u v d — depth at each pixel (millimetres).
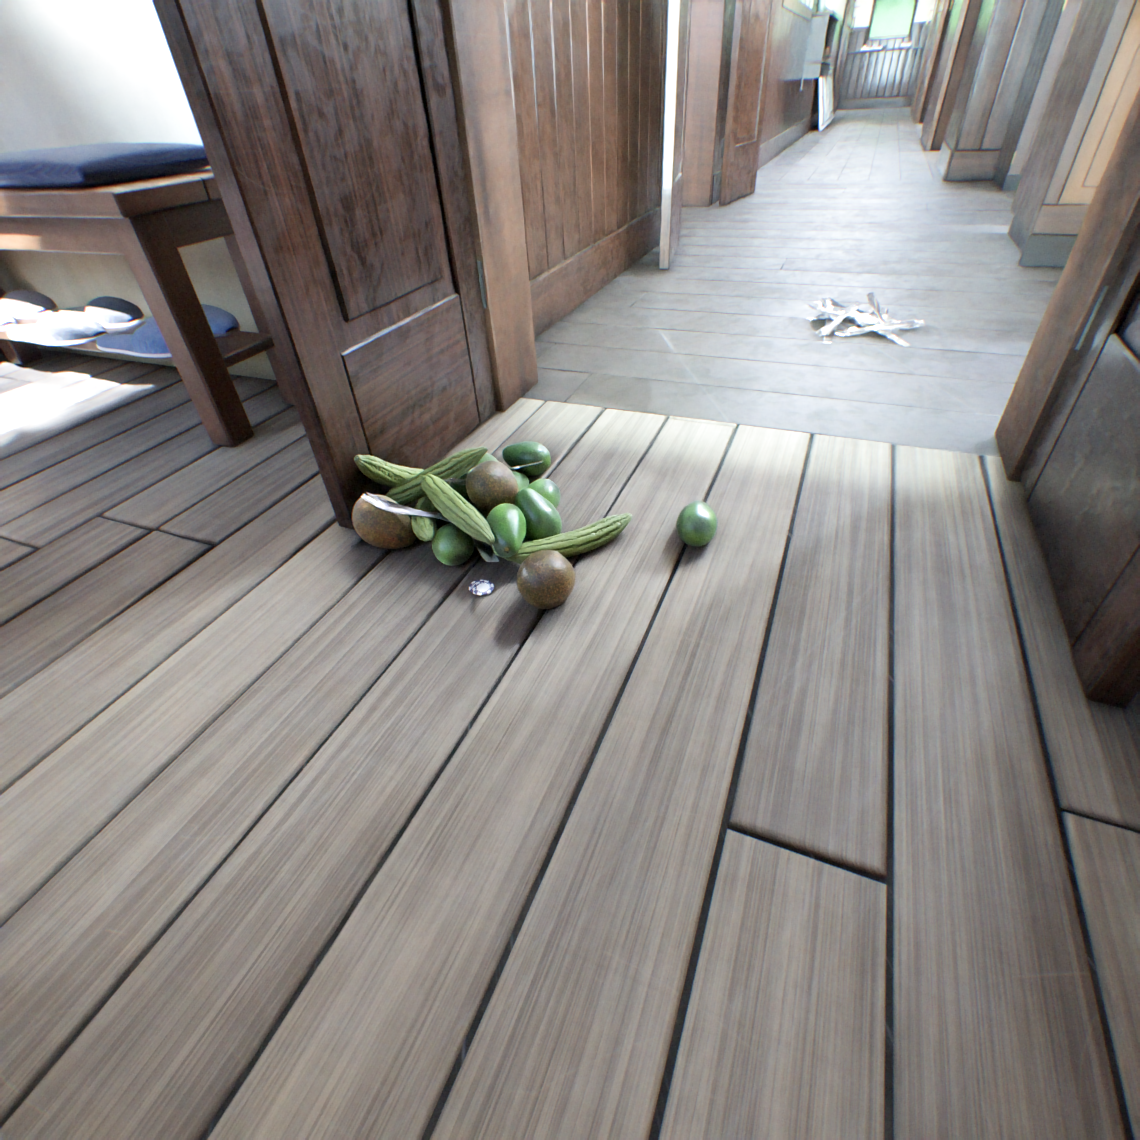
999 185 3087
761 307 1716
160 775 606
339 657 721
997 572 778
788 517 898
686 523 819
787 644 698
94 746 639
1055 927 458
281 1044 427
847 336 1492
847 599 752
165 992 456
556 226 1603
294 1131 390
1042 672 646
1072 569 693
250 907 501
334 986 453
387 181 836
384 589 817
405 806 565
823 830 525
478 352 1132
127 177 978
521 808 557
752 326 1590
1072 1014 416
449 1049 419
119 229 959
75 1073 421
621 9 1704
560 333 1631
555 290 1651
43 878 532
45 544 954
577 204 1698
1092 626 622
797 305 1713
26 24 1158
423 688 677
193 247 1323
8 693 713
